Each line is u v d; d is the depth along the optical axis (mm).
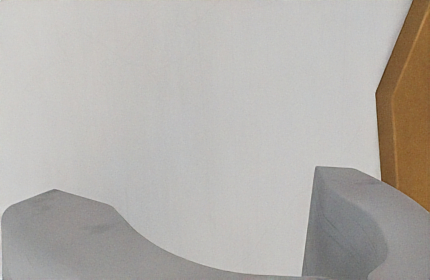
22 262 245
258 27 357
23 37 300
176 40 336
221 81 352
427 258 238
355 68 393
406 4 403
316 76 380
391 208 263
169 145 344
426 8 395
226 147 360
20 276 249
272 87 368
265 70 364
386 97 398
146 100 333
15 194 310
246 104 362
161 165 344
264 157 373
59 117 314
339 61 386
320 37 377
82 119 320
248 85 360
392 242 244
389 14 398
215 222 365
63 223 251
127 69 326
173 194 350
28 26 300
